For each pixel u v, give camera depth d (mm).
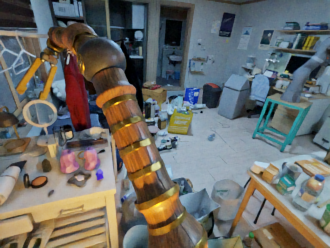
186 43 4392
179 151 2367
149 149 382
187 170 2043
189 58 4612
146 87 3887
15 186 822
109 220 964
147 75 4446
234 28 4613
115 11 5049
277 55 3549
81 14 3210
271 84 3009
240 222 1502
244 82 3084
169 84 5231
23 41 2139
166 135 2716
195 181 1895
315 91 2846
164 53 5827
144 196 357
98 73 413
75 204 827
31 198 770
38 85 2354
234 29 4616
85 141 1120
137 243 1246
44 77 2458
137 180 365
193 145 2518
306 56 3078
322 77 2887
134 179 367
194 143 2566
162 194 344
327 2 2766
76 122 1239
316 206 872
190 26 4209
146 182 360
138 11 4065
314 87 2874
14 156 1004
